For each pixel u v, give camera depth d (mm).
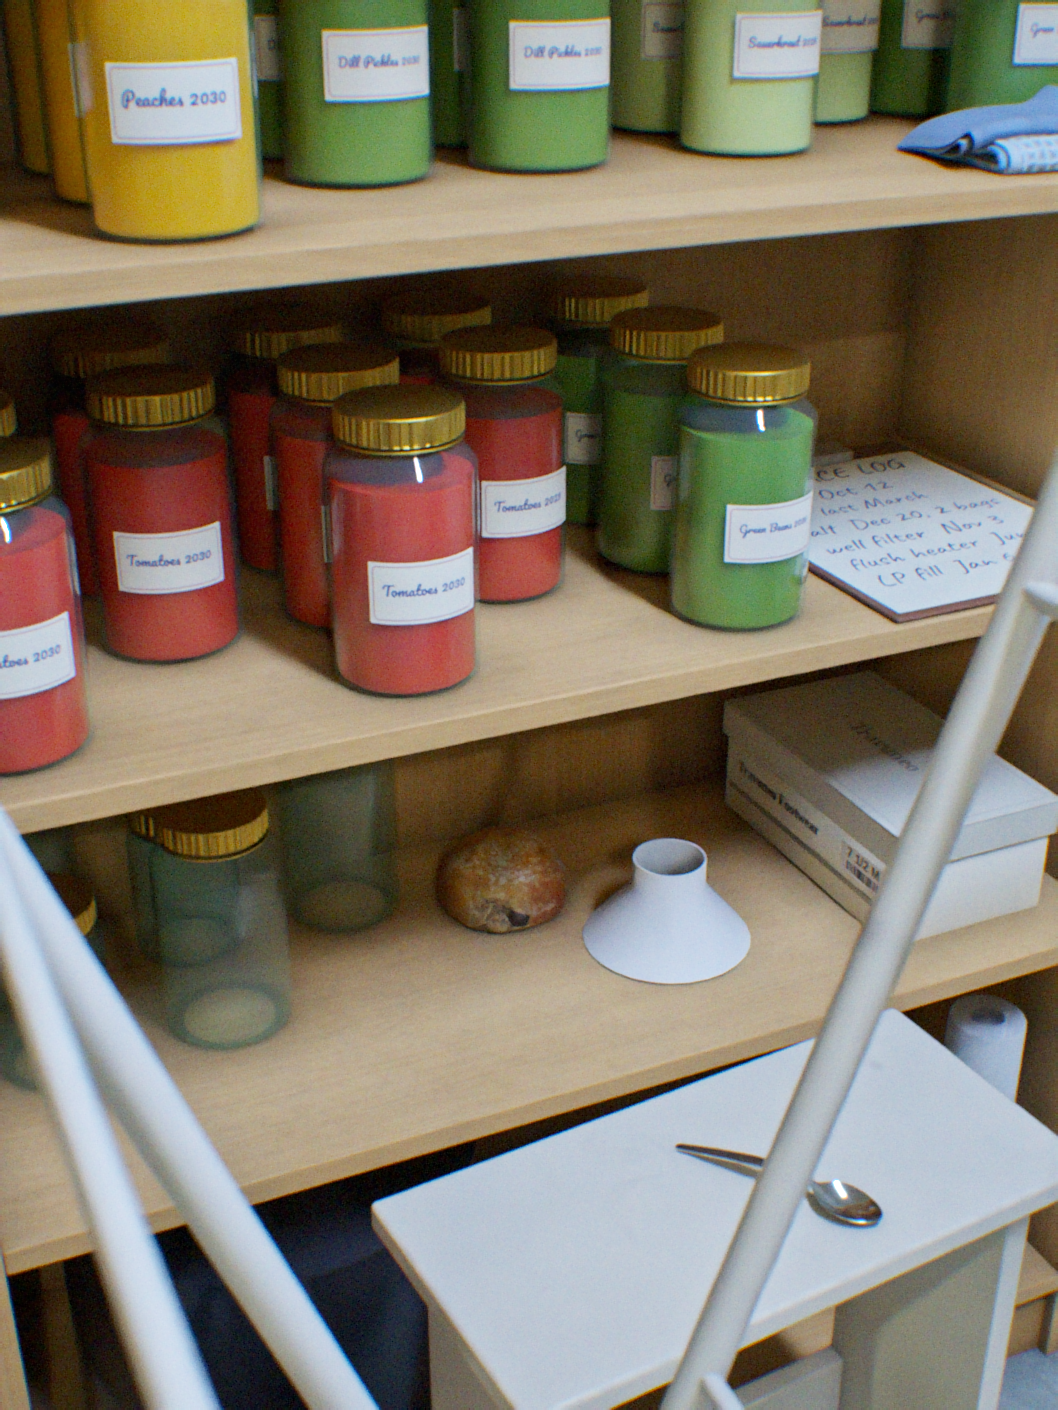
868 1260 1001
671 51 1191
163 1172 399
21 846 356
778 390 1083
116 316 1210
